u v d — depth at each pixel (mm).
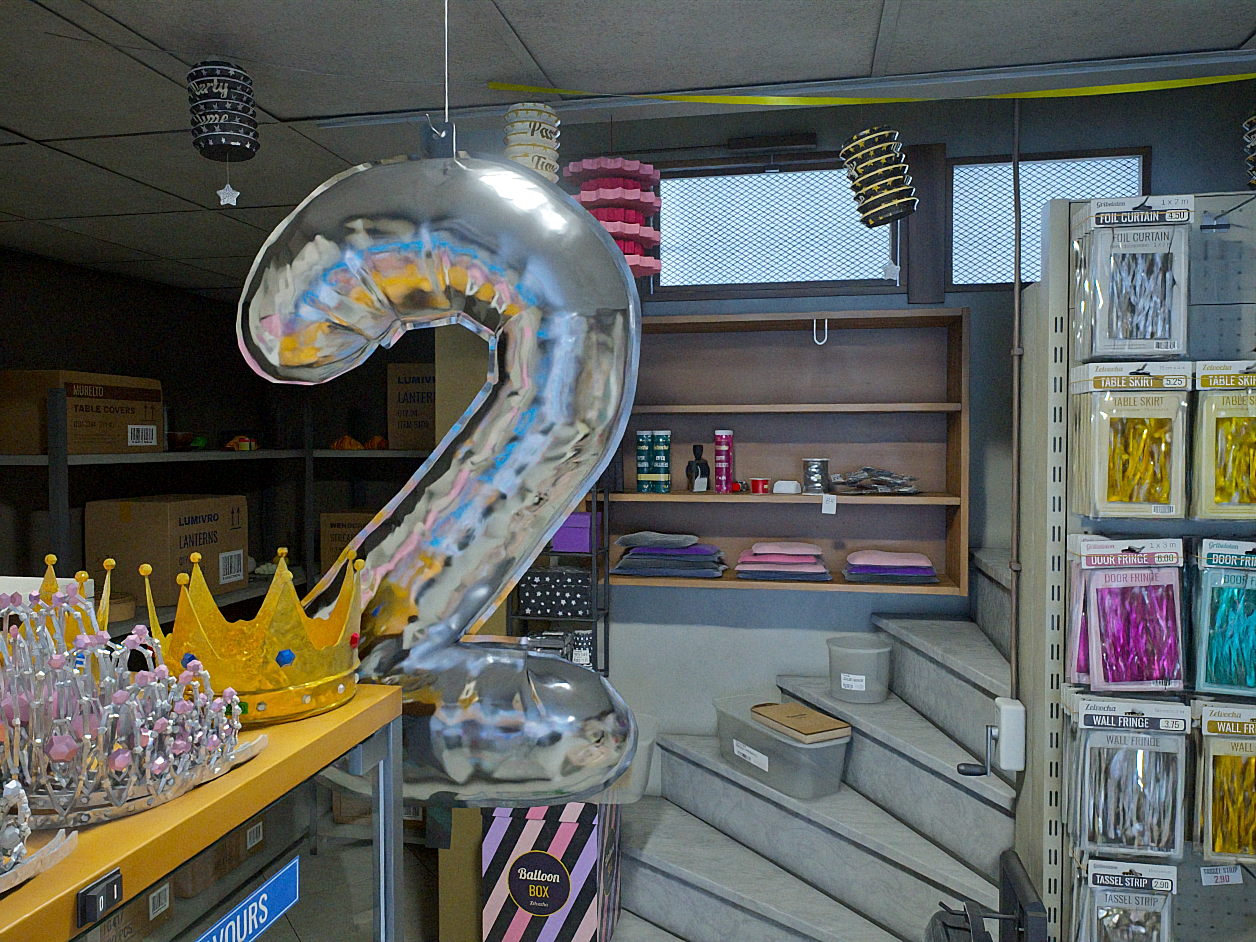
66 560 2711
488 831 2250
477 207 798
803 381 2707
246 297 861
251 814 571
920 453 2648
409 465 4415
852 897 2152
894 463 2663
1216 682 1393
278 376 869
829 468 2699
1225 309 1465
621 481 2604
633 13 1397
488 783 821
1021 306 1687
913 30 1454
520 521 821
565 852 2213
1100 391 1424
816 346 2697
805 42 1501
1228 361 1354
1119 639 1412
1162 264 1365
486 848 2252
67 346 3336
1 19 1412
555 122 1640
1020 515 1689
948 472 2594
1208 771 1380
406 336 4400
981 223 2631
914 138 2634
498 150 2377
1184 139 2499
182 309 3952
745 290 2752
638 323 824
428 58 1559
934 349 2633
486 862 2253
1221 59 1546
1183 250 1364
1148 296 1365
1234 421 1353
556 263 790
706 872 2324
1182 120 2498
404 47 1515
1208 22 1434
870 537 2682
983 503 2624
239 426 4354
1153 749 1394
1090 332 1410
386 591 823
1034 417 1599
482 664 834
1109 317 1382
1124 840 1401
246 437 3849
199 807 525
